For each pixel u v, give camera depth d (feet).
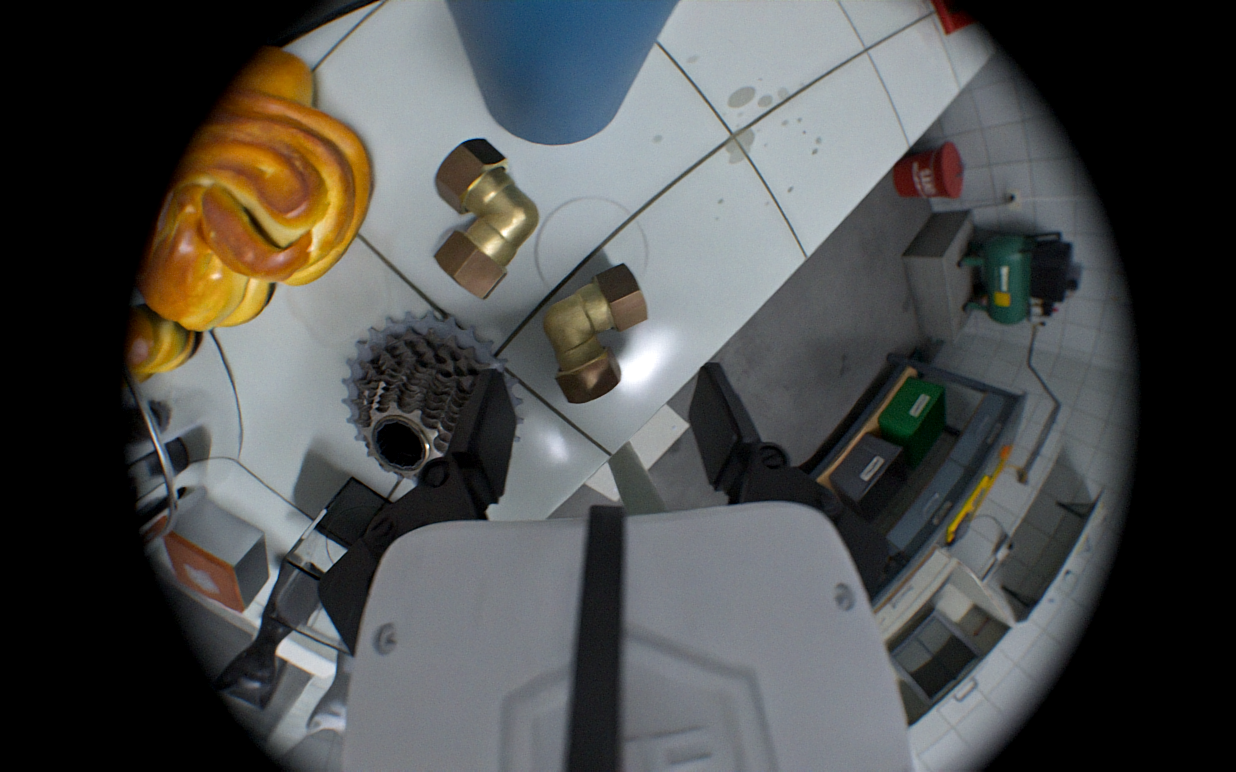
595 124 0.365
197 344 0.265
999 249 2.711
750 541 0.165
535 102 0.273
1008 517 2.847
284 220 0.233
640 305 0.446
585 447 0.623
